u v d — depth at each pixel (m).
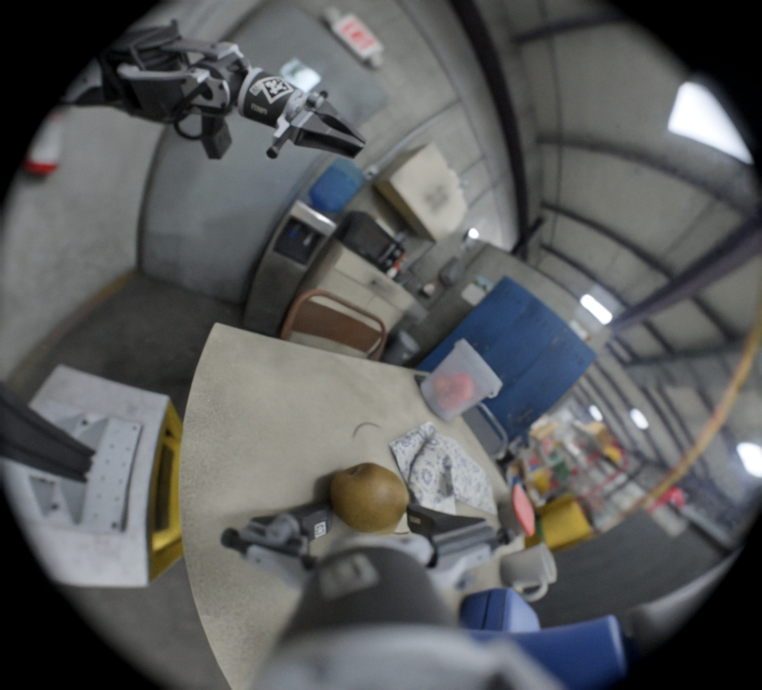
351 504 0.094
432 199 0.917
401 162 0.710
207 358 0.126
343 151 0.115
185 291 0.616
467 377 0.415
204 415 0.090
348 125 0.087
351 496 0.099
